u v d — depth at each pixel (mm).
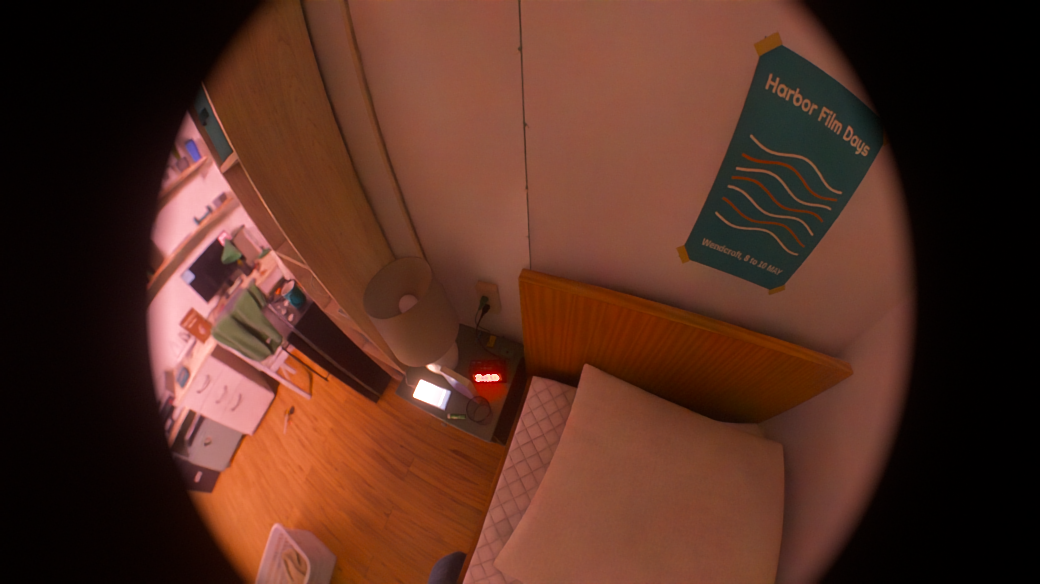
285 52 208
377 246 694
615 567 256
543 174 419
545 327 607
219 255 850
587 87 282
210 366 688
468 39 262
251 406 991
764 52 138
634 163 345
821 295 317
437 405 749
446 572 481
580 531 305
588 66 258
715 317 509
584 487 352
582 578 256
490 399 777
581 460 390
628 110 287
